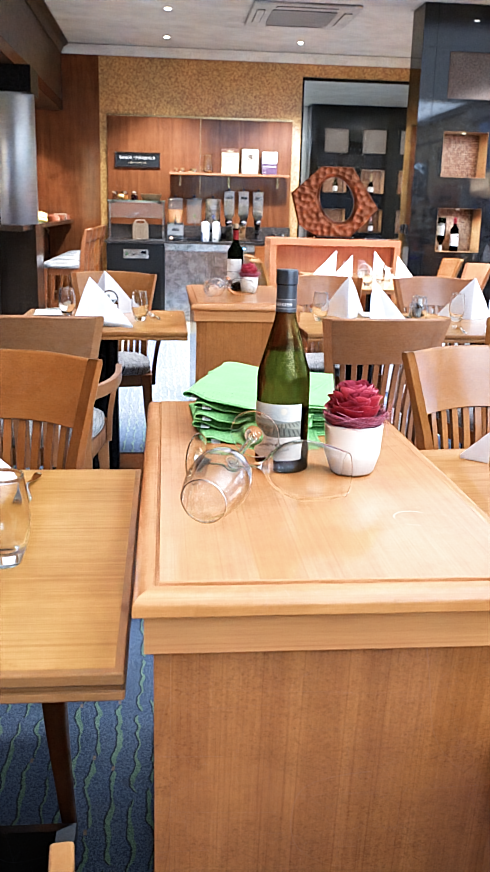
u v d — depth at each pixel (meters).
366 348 2.923
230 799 1.011
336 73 9.831
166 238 10.016
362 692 0.971
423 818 1.051
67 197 9.891
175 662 0.933
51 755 1.719
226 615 0.898
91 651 0.992
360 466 1.276
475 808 1.053
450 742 1.010
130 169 9.865
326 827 1.042
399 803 1.038
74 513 1.435
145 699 2.234
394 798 1.034
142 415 5.282
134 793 1.875
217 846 1.037
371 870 1.075
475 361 2.330
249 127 9.873
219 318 3.644
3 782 1.899
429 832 1.060
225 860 1.046
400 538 1.049
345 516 1.120
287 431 1.276
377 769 1.015
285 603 0.902
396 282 4.785
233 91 9.774
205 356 3.709
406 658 0.960
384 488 1.239
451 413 2.303
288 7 7.371
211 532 1.053
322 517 1.115
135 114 9.715
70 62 9.535
